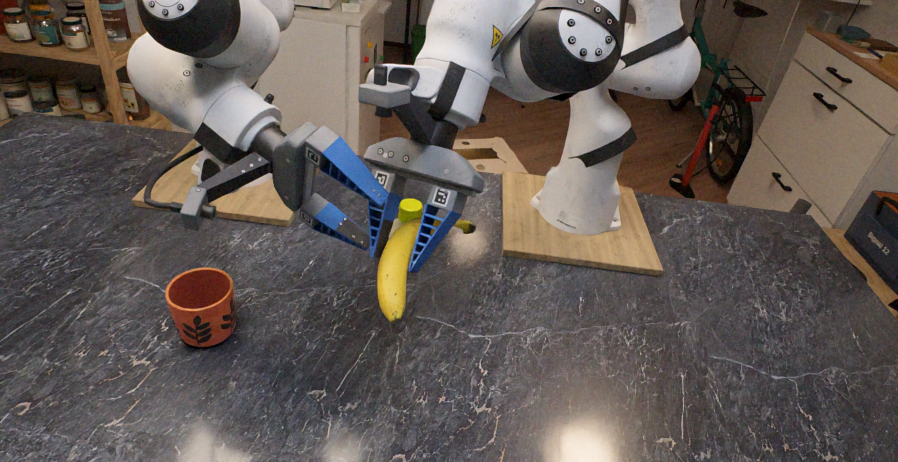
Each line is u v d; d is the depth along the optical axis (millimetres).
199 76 639
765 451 753
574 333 899
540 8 533
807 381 864
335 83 2325
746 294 1025
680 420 780
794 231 1222
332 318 873
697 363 872
